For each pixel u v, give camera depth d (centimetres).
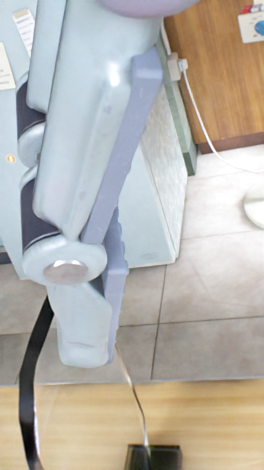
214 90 229.6
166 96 213.1
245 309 159.7
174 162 205.6
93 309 11.3
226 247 186.1
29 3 146.7
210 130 238.5
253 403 46.7
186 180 223.2
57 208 9.2
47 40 9.9
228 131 236.8
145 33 6.7
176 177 204.3
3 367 171.1
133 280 186.9
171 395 50.1
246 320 156.0
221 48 220.6
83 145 7.8
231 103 230.6
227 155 238.3
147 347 159.2
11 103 162.6
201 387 49.8
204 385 49.8
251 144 237.7
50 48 10.0
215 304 165.2
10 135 168.0
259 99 227.0
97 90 7.0
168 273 184.2
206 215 205.4
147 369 152.4
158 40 208.8
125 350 161.0
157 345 158.7
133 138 7.5
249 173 220.5
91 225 9.0
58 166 8.5
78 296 11.0
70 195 8.7
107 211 8.7
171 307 170.1
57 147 8.2
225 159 235.9
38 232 9.7
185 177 222.2
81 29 6.6
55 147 8.3
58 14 9.4
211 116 235.4
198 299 169.3
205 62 224.8
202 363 148.2
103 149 7.6
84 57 6.8
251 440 44.0
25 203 10.4
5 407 55.1
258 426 44.8
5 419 53.8
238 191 212.2
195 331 158.6
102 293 11.1
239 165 228.1
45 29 9.8
